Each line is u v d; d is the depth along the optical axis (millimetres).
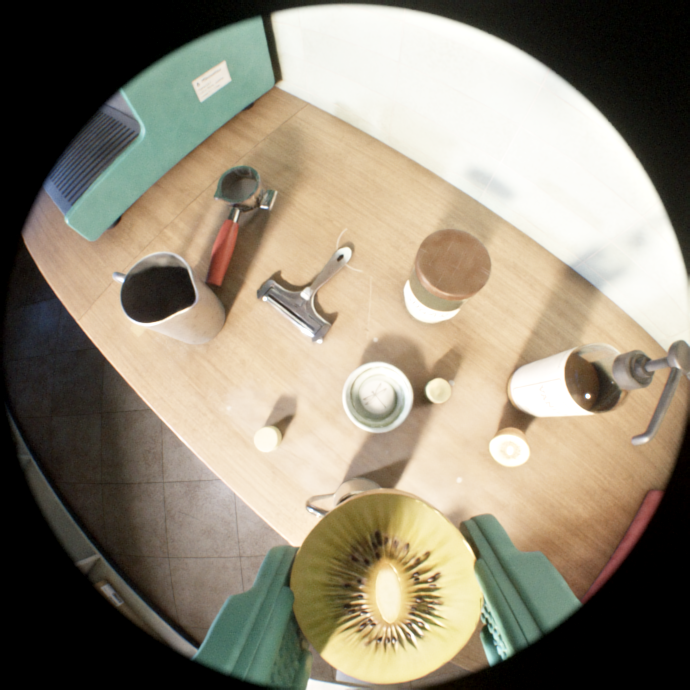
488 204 496
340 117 550
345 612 72
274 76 556
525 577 58
